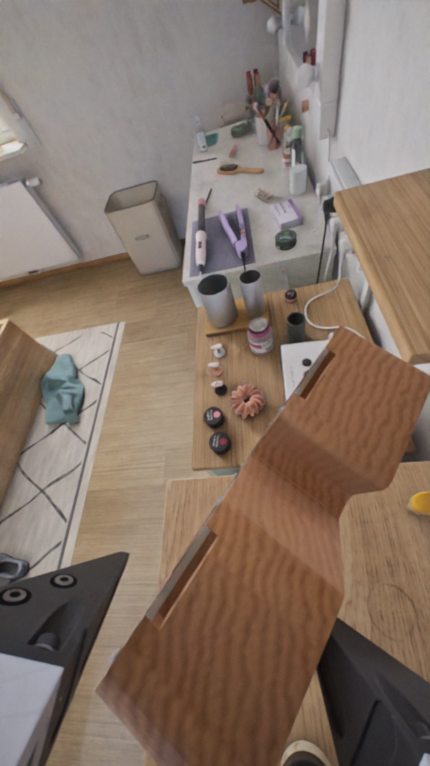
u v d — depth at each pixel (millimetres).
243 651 96
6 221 2086
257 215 1000
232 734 87
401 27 417
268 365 662
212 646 96
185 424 1491
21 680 55
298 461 160
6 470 1537
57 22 1386
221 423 603
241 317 743
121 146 1804
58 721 73
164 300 2065
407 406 141
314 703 306
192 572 143
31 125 1710
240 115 1501
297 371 536
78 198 2062
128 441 1517
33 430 1704
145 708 88
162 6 1351
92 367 1868
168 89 1588
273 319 732
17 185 1885
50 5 1344
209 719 88
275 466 159
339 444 130
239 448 574
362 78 563
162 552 416
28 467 1573
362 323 662
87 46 1451
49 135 1751
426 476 390
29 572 1277
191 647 95
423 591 331
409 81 415
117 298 2211
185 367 1692
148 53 1474
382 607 332
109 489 1400
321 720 299
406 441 133
